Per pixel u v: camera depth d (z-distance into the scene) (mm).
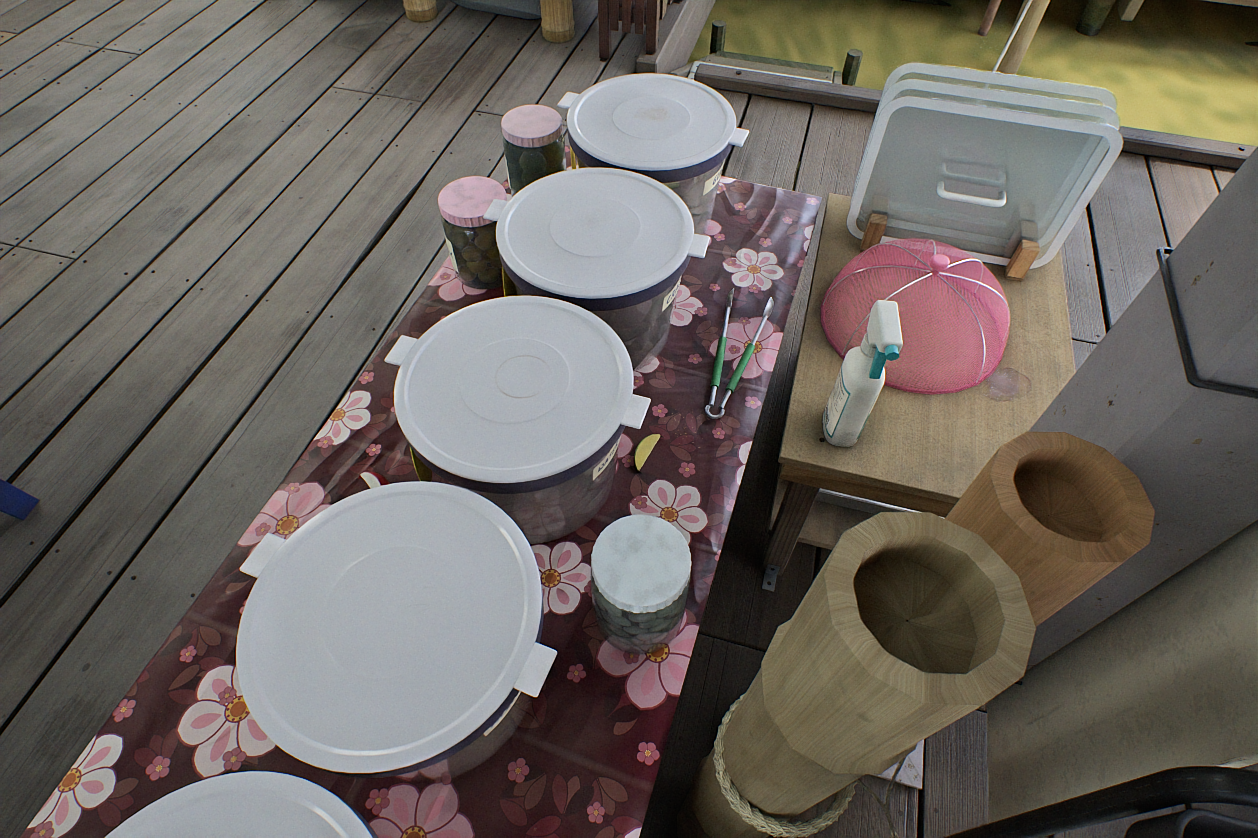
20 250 1949
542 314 898
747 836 803
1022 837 547
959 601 399
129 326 1786
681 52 2888
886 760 448
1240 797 370
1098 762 649
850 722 400
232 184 2151
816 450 1049
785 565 1359
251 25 2731
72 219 2032
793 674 432
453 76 2519
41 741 1211
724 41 3464
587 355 857
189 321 1796
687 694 1265
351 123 2334
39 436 1584
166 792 754
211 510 1478
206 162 2200
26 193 2101
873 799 1170
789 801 588
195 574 1393
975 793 1174
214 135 2296
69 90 2440
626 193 1047
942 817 1153
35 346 1742
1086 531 471
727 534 1455
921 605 398
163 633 1323
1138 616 640
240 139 2274
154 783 759
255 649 643
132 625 1332
